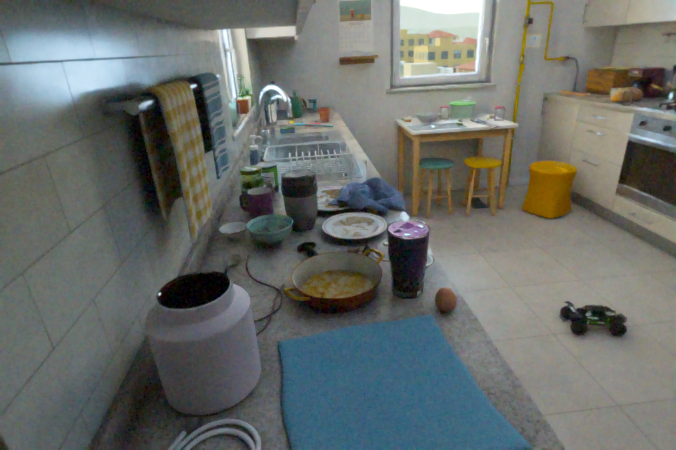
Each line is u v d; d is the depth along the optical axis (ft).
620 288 7.877
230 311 1.941
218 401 1.970
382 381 2.126
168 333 1.832
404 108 12.357
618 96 10.034
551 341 6.609
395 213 4.251
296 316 2.700
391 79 12.128
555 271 8.559
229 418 1.974
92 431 1.711
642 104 9.742
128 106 1.995
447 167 10.901
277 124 9.680
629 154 9.583
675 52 10.267
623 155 9.791
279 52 11.385
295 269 2.987
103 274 1.911
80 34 1.890
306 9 1.879
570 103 11.539
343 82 11.877
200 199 2.833
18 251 1.370
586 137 11.010
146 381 2.171
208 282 2.172
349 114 12.258
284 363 2.277
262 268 3.317
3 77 1.370
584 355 6.285
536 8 11.623
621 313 7.177
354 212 4.136
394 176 13.187
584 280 8.193
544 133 12.896
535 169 10.912
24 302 1.377
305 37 11.302
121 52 2.321
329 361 2.280
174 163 2.830
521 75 12.157
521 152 13.313
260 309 2.793
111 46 2.200
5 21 1.402
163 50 3.069
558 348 6.453
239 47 8.421
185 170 2.488
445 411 1.934
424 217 11.534
